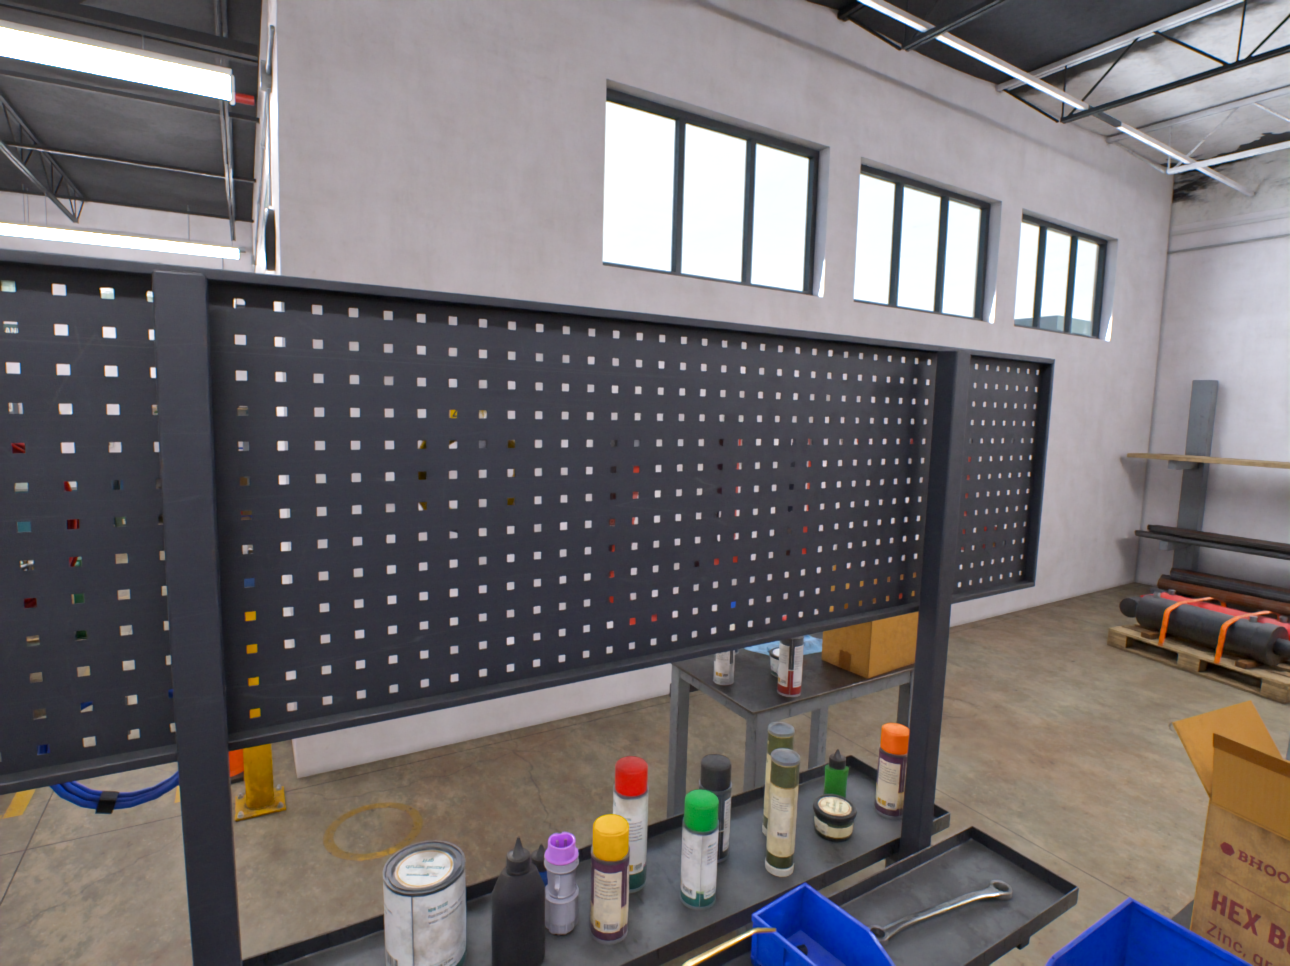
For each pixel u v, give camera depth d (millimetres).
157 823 2816
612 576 980
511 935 1037
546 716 3855
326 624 785
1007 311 5704
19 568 635
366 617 807
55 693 659
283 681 767
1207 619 4792
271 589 751
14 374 619
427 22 3141
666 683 4268
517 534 895
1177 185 6979
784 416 1112
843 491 1202
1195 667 4779
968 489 1393
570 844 1146
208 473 653
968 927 1164
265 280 699
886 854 1353
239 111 6194
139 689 696
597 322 922
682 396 1005
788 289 4568
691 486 1031
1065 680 4637
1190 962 936
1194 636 4862
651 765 3424
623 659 1001
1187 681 4648
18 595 637
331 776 3231
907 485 1291
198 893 685
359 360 773
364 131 3057
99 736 682
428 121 3193
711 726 3862
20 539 634
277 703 766
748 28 4064
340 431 771
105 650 677
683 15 3828
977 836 1401
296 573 762
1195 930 1024
